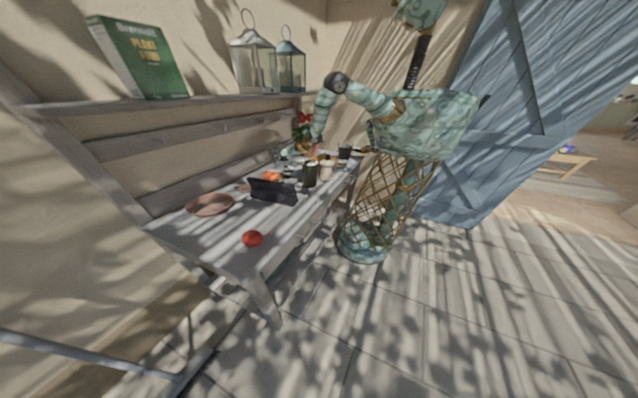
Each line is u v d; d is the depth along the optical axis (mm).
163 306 890
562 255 1445
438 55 1082
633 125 5041
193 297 1045
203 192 817
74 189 501
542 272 1314
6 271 452
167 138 620
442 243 1549
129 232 652
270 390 802
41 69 397
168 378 716
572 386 818
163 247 734
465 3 925
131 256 686
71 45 418
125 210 577
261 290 587
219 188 929
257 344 943
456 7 944
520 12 837
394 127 721
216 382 824
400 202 1005
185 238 587
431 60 1108
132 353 835
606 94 896
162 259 798
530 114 1046
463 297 1157
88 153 466
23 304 496
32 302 509
